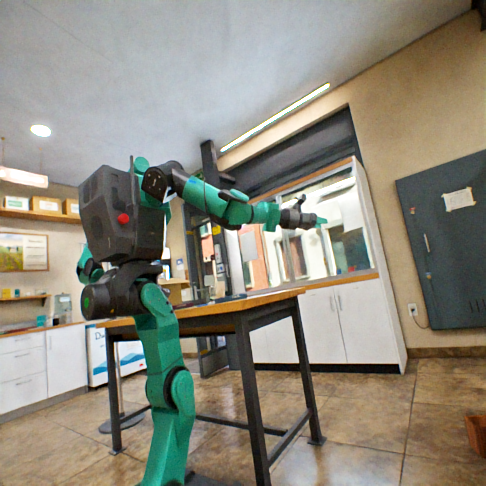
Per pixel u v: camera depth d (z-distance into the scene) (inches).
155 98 119.01
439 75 106.13
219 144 164.81
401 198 109.66
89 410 114.78
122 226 36.34
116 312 35.37
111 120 127.28
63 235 170.31
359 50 112.28
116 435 75.85
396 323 103.95
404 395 78.46
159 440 38.11
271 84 123.22
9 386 118.66
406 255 111.25
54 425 103.69
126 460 70.11
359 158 128.08
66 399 137.46
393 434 60.97
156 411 41.35
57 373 134.57
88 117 122.51
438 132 105.81
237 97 127.73
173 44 95.47
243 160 168.53
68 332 142.56
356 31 103.00
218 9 86.33
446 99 104.49
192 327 57.61
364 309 101.98
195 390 117.97
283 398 92.76
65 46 88.68
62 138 132.97
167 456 36.44
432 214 102.89
